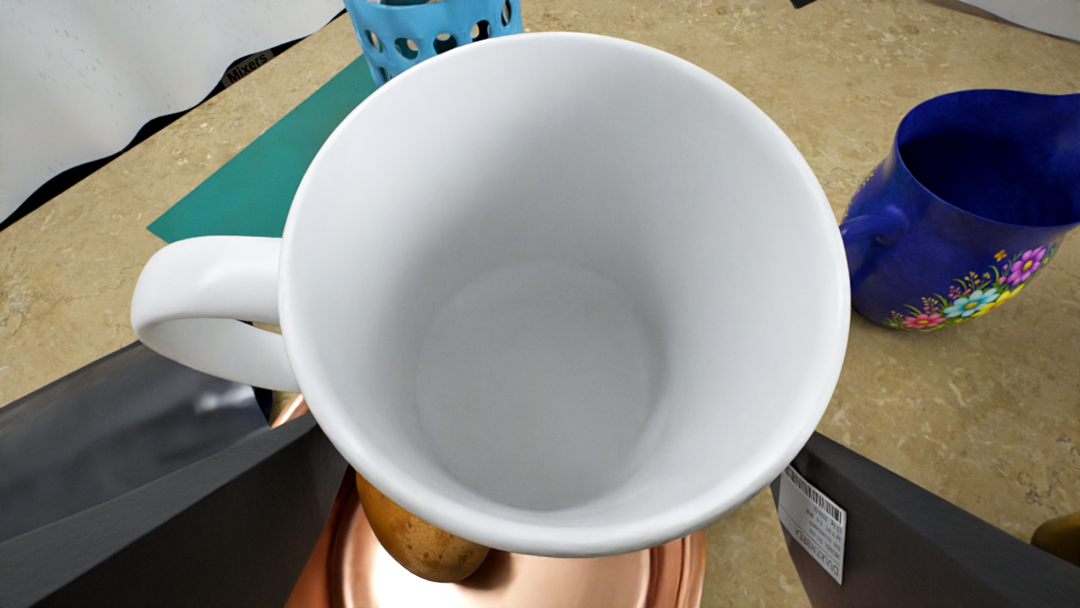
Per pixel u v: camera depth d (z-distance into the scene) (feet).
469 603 0.950
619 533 0.216
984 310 0.977
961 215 0.828
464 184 0.388
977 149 1.035
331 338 0.275
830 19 1.743
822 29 1.720
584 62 0.311
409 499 0.216
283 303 0.242
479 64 0.302
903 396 1.085
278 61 1.887
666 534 0.215
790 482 0.272
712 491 0.228
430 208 0.383
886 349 1.140
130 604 0.180
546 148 0.379
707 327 0.409
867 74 1.592
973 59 1.586
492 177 0.397
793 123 1.512
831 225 0.265
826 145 1.458
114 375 1.140
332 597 0.958
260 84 1.825
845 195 1.364
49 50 1.472
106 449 1.053
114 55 1.600
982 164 1.055
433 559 0.819
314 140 1.635
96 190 1.617
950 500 0.979
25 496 1.035
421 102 0.302
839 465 0.239
